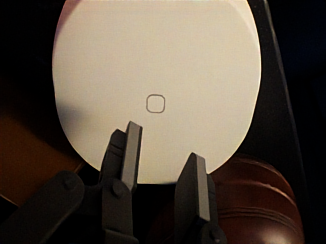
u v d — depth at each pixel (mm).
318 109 1254
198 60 194
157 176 247
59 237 134
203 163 179
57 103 212
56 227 118
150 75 198
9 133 253
